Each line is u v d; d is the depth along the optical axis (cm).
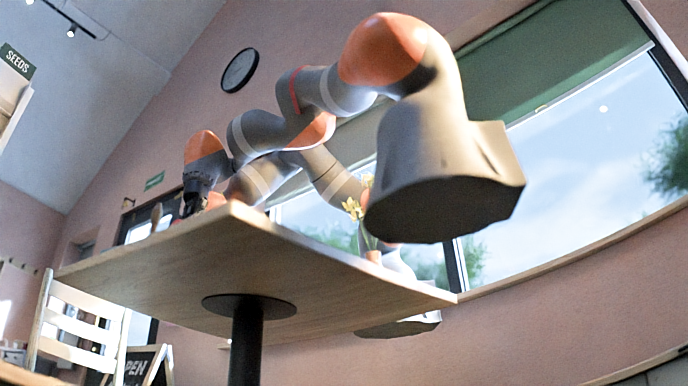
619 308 95.3
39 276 381.5
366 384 132.3
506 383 102.8
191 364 192.0
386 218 66.0
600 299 101.3
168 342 214.0
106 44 435.1
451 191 61.1
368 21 89.1
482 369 111.1
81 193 456.9
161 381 164.1
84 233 391.0
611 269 104.8
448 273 160.2
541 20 203.4
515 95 189.2
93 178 458.9
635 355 82.4
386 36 84.7
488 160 65.3
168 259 72.7
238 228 62.9
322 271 73.9
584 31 181.0
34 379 40.9
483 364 112.1
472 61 220.7
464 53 224.3
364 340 146.2
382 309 91.0
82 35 422.8
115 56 441.3
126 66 448.2
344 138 252.5
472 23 218.8
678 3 137.1
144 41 460.7
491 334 117.6
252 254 69.2
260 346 82.1
